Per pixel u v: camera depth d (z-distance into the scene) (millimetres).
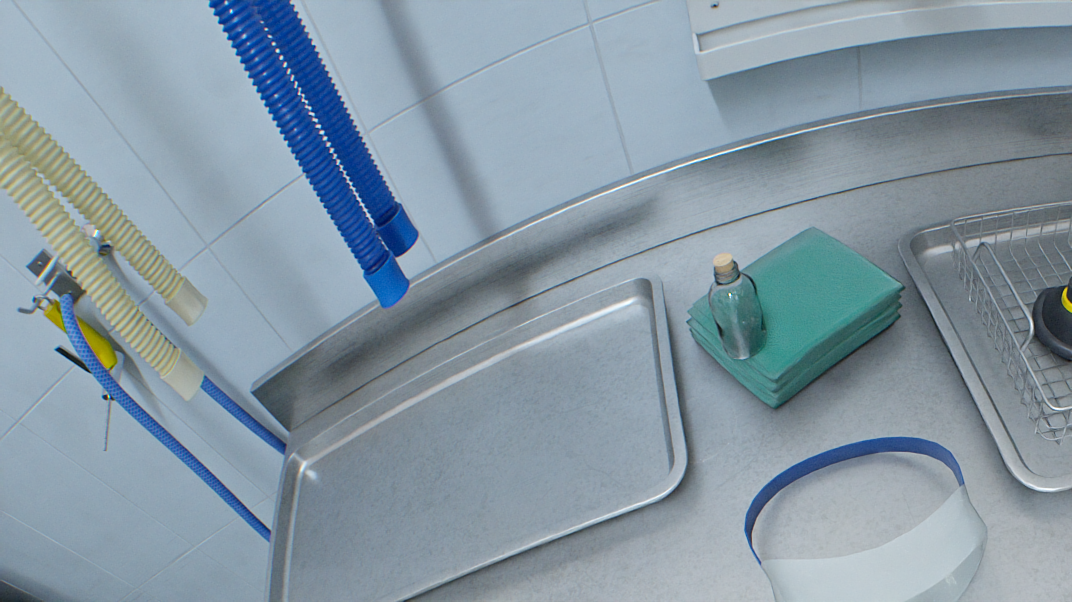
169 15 164
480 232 577
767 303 603
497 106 461
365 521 548
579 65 471
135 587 581
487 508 558
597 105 522
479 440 589
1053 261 692
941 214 724
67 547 424
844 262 626
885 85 640
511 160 525
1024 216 694
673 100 560
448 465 577
